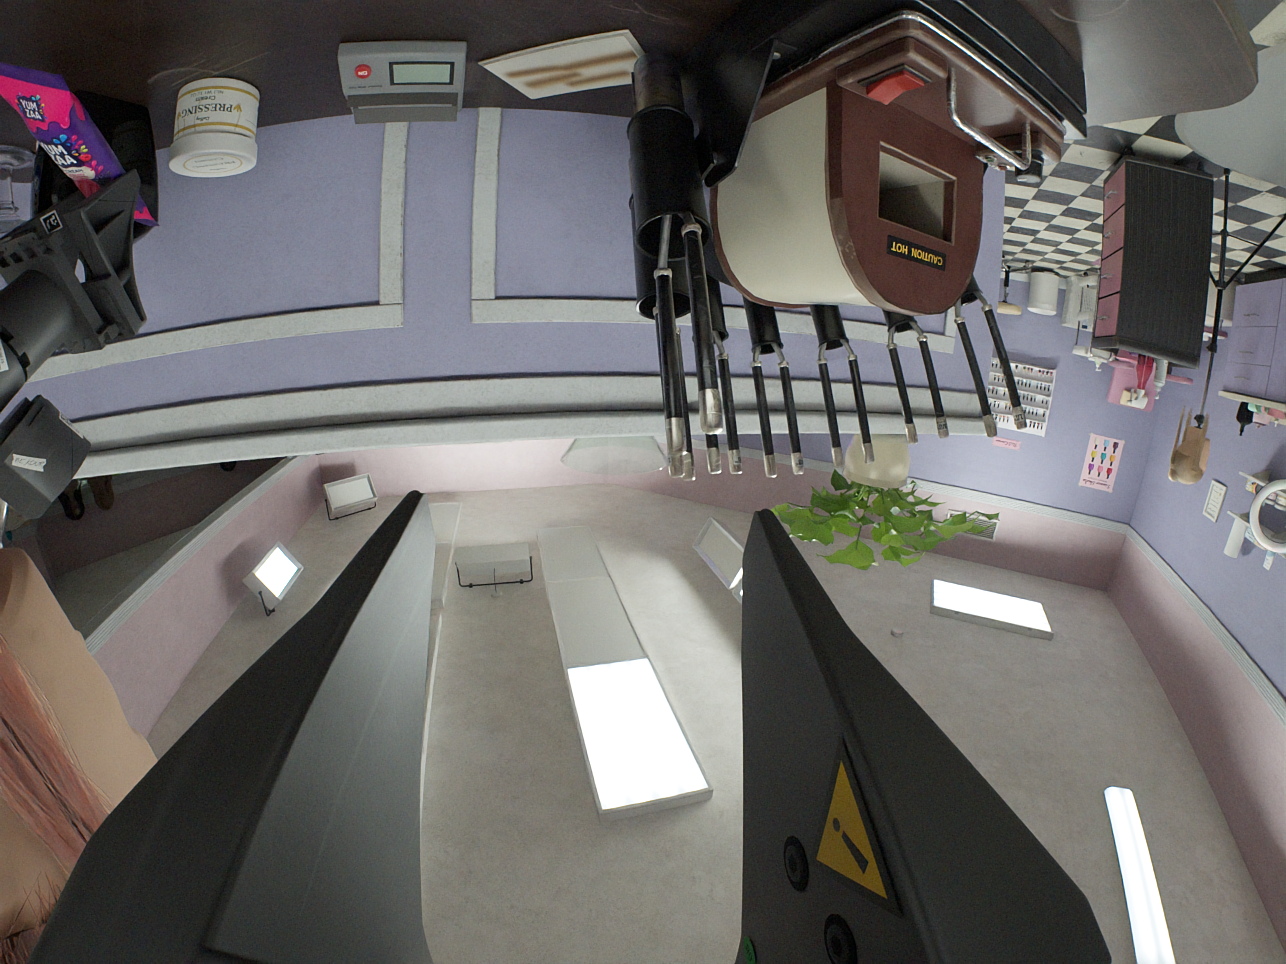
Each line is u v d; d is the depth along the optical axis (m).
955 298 0.342
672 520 6.084
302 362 0.490
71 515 3.276
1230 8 0.105
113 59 0.164
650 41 0.323
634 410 0.630
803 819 0.058
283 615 3.582
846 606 4.296
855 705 0.053
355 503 5.634
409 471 6.419
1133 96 0.222
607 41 0.314
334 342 0.496
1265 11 0.345
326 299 0.476
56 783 0.081
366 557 0.063
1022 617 3.890
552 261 0.542
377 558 0.064
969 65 0.194
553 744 2.709
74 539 3.533
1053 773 2.295
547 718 2.910
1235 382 1.931
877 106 0.261
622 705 2.961
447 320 0.530
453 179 0.474
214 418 0.465
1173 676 2.697
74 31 0.122
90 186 0.173
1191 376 3.035
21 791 0.068
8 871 0.061
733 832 2.183
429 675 3.052
